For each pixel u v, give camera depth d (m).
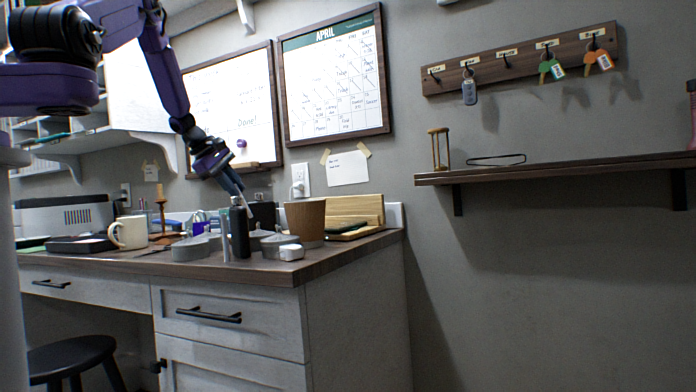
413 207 1.101
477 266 1.020
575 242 0.902
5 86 0.450
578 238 0.898
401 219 1.106
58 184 2.179
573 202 0.899
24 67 0.454
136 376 1.815
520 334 0.975
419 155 1.083
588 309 0.896
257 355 0.761
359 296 0.887
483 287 1.015
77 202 1.701
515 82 0.946
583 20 0.867
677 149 0.798
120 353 1.759
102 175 1.937
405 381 1.086
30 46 0.459
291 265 0.712
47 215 1.602
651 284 0.834
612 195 0.859
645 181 0.828
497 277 0.996
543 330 0.948
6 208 0.484
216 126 1.478
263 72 1.342
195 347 0.857
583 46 0.855
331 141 1.218
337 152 1.220
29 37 0.455
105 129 1.408
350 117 1.176
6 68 0.450
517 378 0.986
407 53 1.083
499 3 0.954
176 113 0.891
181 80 0.859
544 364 0.951
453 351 1.067
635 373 0.858
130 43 1.463
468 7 0.992
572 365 0.920
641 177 0.831
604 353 0.885
